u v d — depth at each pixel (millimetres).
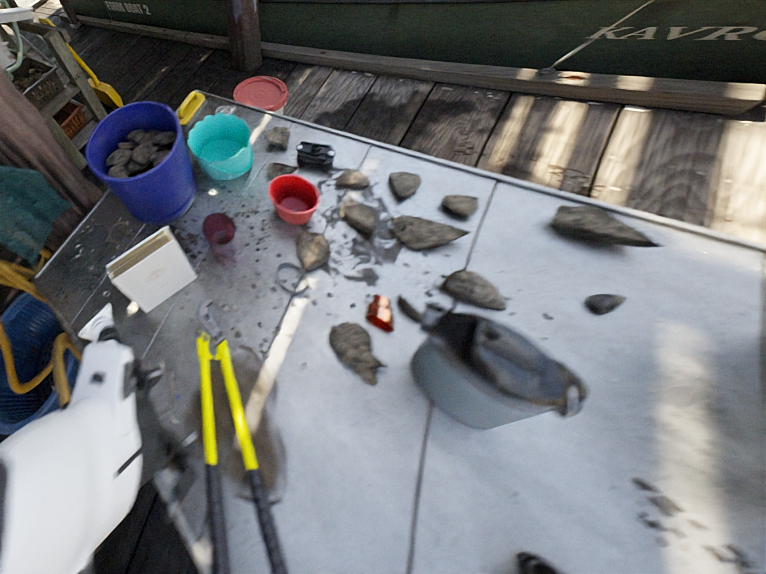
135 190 797
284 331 704
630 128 1600
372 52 2348
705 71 1693
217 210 925
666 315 618
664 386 578
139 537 1252
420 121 1855
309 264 743
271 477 600
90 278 922
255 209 890
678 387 577
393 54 2275
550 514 534
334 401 627
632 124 1608
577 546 521
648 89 1603
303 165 932
